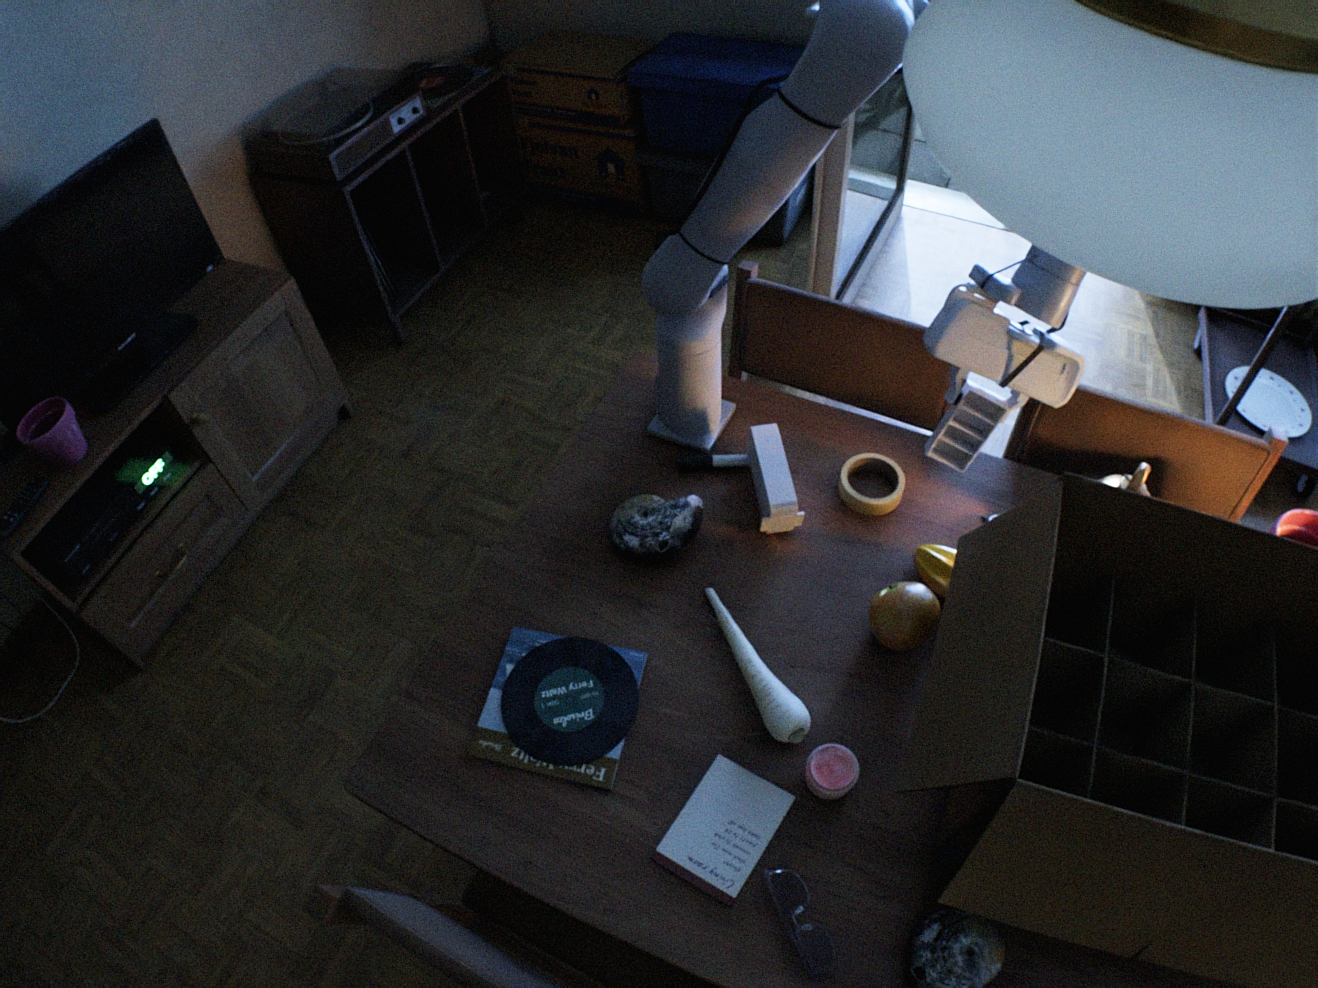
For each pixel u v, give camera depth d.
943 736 0.709
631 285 2.688
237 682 1.817
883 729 0.912
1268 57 0.255
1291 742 0.747
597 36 2.751
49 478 1.548
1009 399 0.886
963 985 0.673
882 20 0.611
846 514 1.118
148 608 1.799
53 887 1.473
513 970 0.763
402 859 1.533
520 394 2.385
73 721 1.753
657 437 1.235
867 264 2.579
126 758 1.688
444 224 2.775
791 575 1.061
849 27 0.625
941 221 2.845
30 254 1.419
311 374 2.139
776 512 1.043
